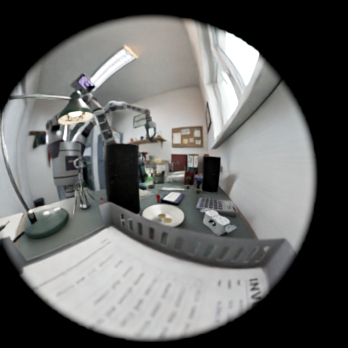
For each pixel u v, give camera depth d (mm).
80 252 84
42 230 83
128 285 54
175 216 224
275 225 51
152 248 129
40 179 957
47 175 1104
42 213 120
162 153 1801
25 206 69
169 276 68
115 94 1465
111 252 102
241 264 51
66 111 147
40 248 52
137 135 2039
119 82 1100
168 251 117
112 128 2086
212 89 591
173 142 1639
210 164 397
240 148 248
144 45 339
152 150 1903
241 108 123
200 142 1387
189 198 368
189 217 228
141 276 69
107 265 77
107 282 52
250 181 181
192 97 1251
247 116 140
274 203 70
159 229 121
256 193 143
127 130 2175
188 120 1417
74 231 139
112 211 184
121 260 91
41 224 93
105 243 118
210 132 997
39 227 83
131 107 804
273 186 80
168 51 438
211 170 398
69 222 163
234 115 173
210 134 1015
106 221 176
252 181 170
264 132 94
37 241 60
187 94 1278
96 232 150
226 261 66
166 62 665
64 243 96
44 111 688
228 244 69
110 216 187
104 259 86
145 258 98
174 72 876
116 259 91
